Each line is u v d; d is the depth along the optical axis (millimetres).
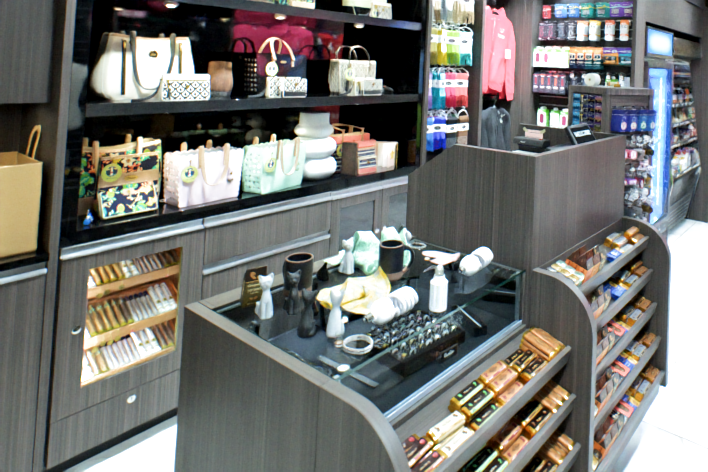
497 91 4622
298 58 3044
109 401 2127
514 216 1886
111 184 2249
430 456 1213
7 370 1867
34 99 1984
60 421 1995
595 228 2297
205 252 2435
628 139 2820
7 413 1869
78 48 2036
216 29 2886
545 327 1793
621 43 4434
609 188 2424
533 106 4772
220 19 2904
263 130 3126
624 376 2042
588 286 1898
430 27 3710
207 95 2468
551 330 1780
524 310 1843
